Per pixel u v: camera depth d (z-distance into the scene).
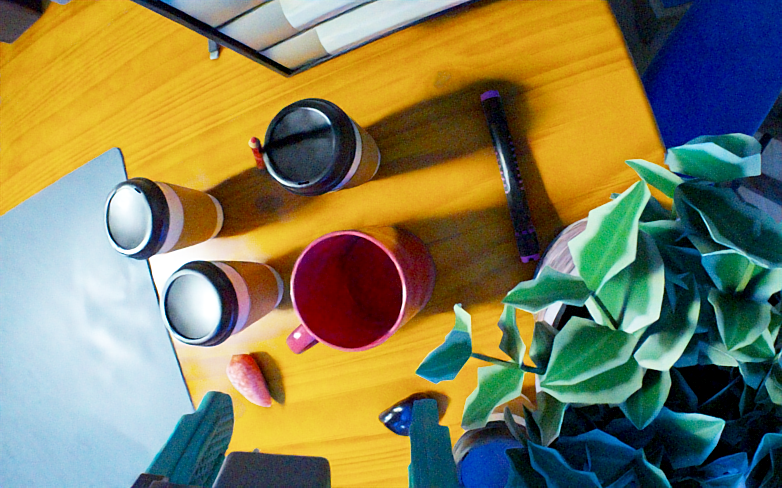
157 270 0.486
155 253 0.371
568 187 0.378
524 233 0.373
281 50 0.383
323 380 0.439
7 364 0.567
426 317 0.412
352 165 0.331
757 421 0.151
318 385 0.441
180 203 0.388
